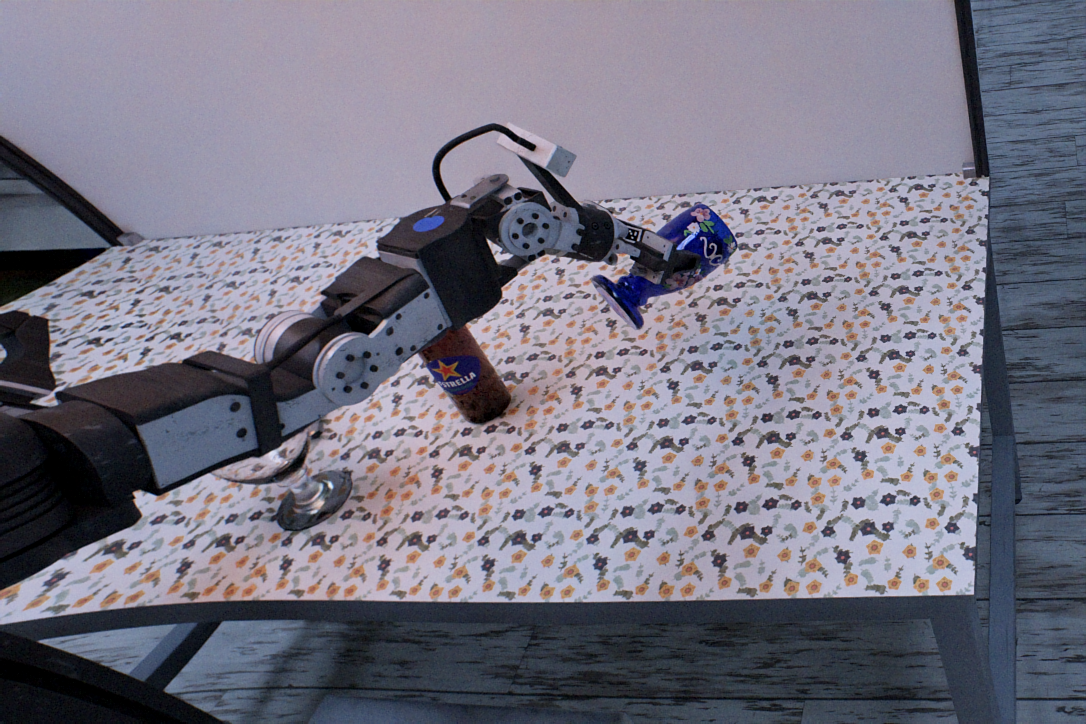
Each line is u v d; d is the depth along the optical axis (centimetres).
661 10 121.9
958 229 124.6
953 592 80.9
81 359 128.3
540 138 82.7
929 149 133.8
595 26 123.9
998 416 165.3
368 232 145.9
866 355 106.9
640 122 133.7
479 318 123.1
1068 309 227.3
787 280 120.7
